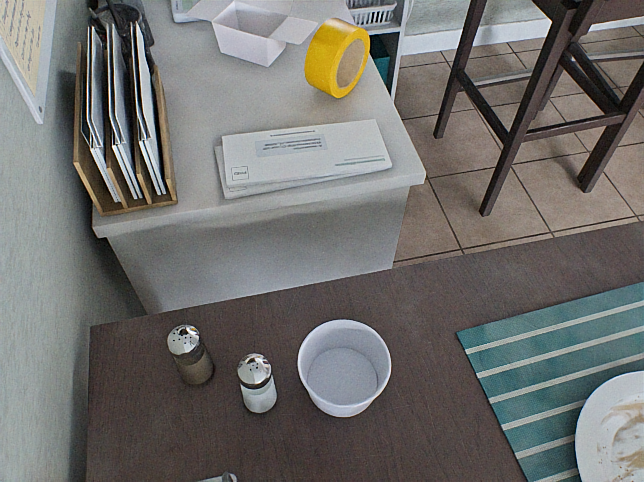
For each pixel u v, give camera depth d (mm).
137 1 930
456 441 550
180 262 820
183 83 890
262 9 919
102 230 717
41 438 490
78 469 565
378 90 887
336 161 772
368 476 529
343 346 602
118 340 612
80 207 743
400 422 561
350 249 901
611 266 683
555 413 567
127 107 751
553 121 1976
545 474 530
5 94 551
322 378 581
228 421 559
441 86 2089
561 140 1916
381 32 1728
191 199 740
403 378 590
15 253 506
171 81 893
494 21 2188
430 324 630
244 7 932
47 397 519
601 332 625
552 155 1870
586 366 599
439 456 541
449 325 630
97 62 718
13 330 473
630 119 1513
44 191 614
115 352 603
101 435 549
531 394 579
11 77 576
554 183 1791
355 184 762
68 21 863
